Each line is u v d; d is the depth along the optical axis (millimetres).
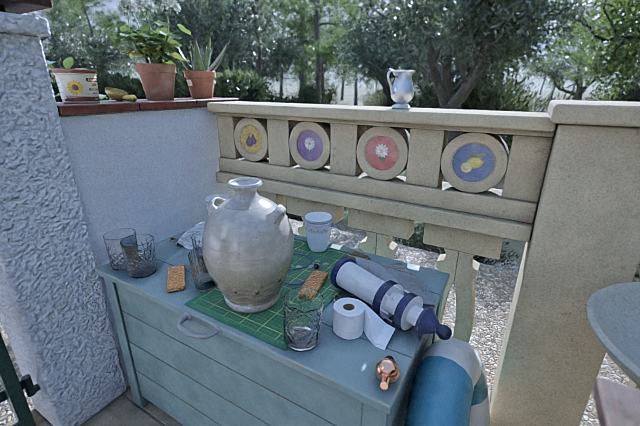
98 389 1129
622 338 604
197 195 1359
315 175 1164
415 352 689
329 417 686
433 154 958
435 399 698
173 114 1204
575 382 882
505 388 985
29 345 954
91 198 1016
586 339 840
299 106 1089
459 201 948
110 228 1081
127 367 1117
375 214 1113
